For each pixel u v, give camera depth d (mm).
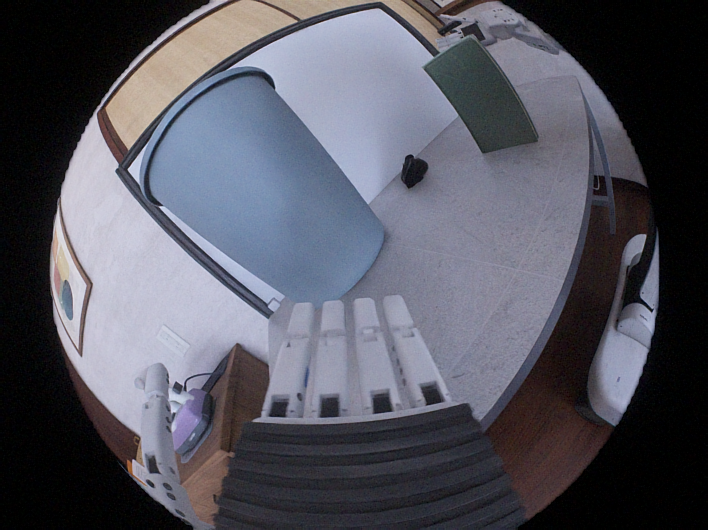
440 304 212
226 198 253
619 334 218
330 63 531
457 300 199
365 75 581
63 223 238
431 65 264
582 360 469
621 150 362
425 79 661
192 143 206
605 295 500
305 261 319
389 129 656
